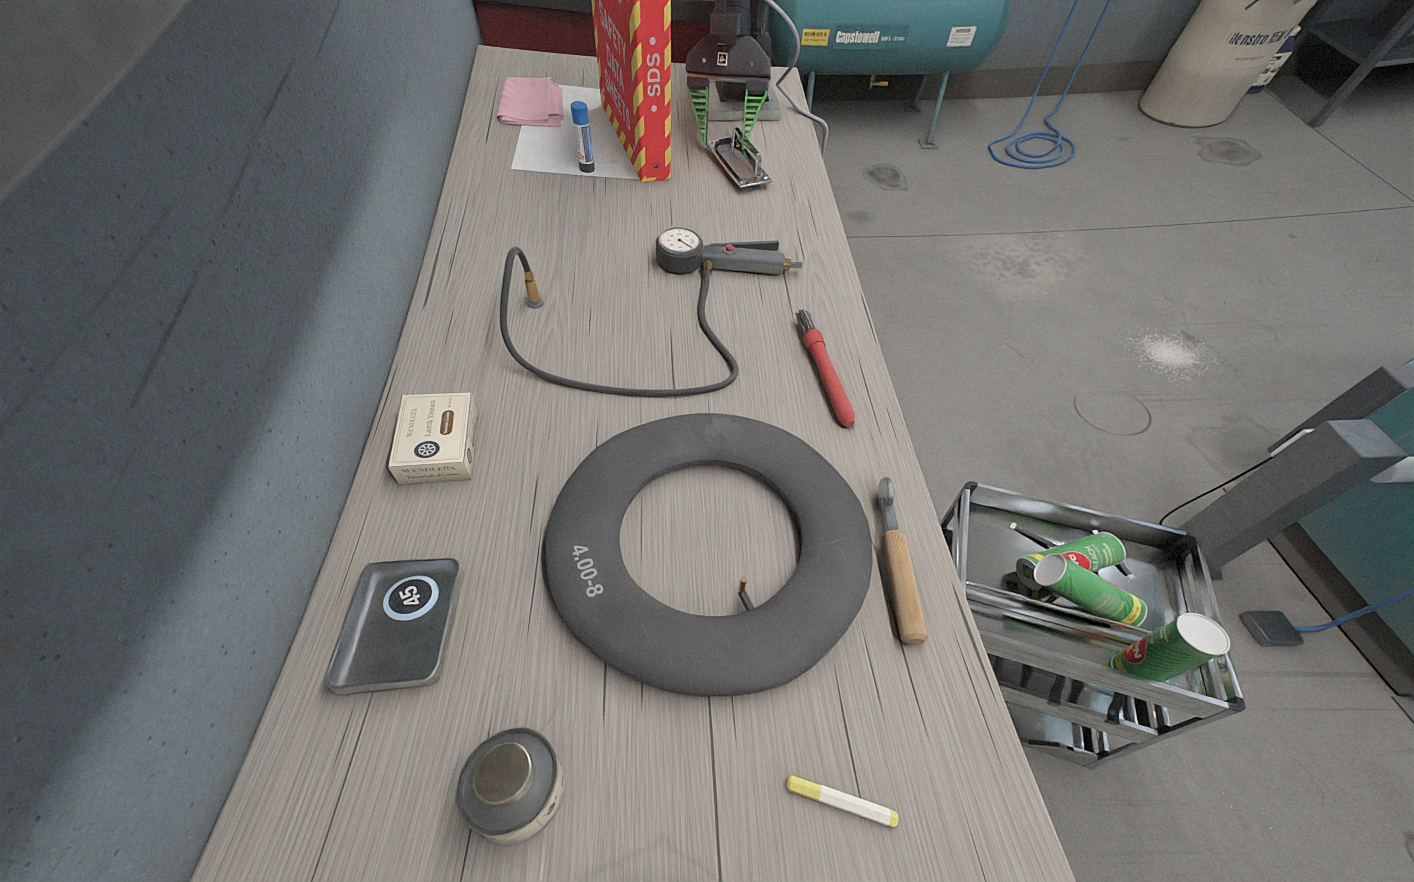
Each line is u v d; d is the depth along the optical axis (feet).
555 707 1.850
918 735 1.875
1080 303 8.050
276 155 2.006
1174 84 10.493
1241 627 5.531
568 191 3.468
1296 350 7.657
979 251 8.625
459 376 2.608
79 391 1.343
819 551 2.119
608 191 3.501
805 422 2.591
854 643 2.026
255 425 1.806
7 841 1.245
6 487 1.218
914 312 7.803
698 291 3.056
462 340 2.734
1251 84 10.463
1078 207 9.330
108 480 1.389
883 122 10.584
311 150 2.194
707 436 2.390
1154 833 4.561
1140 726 4.101
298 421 1.994
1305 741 5.029
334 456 2.182
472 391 2.565
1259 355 7.588
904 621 2.006
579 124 3.389
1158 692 3.690
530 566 2.113
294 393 1.982
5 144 0.422
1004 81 11.022
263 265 1.889
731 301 3.029
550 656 1.937
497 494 2.276
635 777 1.756
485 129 3.749
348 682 1.857
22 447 1.244
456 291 2.917
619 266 3.125
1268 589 5.767
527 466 2.360
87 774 1.364
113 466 1.400
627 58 3.252
